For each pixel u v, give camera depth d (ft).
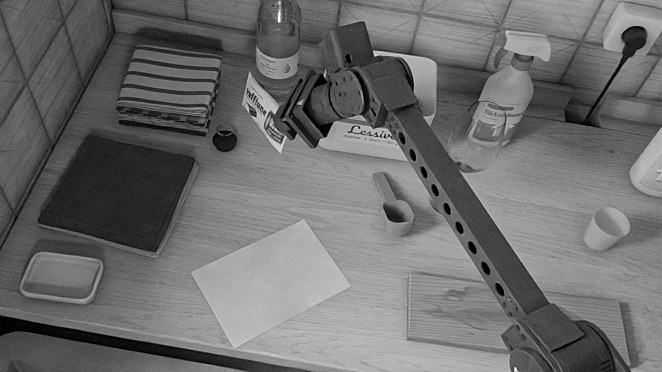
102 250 3.377
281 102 4.122
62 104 3.776
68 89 3.821
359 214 3.660
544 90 4.210
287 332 3.199
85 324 3.147
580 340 2.070
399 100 2.549
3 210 3.314
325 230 3.575
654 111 4.212
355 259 3.482
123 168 3.641
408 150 2.541
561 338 2.062
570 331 2.082
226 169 3.763
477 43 4.058
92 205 3.478
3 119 3.167
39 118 3.528
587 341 2.068
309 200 3.686
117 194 3.534
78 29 3.814
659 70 4.014
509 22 3.900
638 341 3.350
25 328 3.546
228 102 4.079
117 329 3.141
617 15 3.642
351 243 3.540
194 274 3.339
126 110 3.780
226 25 4.245
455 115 4.194
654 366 3.274
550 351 2.037
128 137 3.836
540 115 4.261
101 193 3.528
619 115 4.286
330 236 3.554
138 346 3.507
